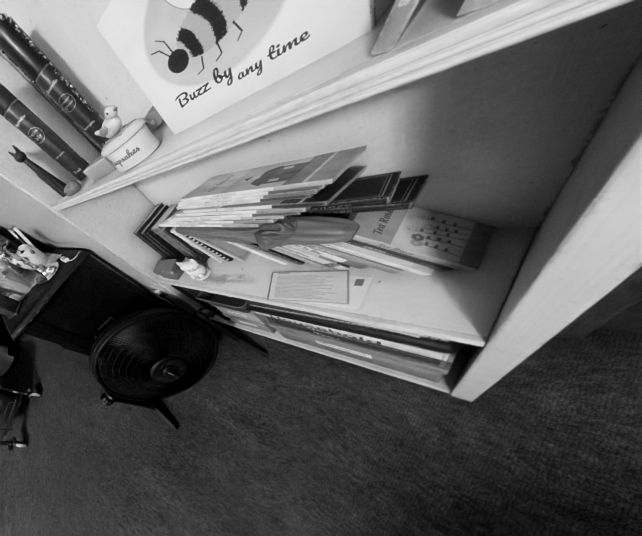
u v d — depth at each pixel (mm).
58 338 787
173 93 215
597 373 426
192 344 695
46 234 871
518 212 304
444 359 377
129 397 781
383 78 113
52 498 963
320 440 590
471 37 92
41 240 1057
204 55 177
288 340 754
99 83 400
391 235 344
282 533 538
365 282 391
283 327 647
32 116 386
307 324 525
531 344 240
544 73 201
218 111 212
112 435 968
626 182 108
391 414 545
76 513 863
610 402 404
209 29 162
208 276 623
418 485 468
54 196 541
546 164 251
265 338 825
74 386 1306
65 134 521
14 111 375
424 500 455
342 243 373
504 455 433
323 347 662
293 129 331
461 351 523
